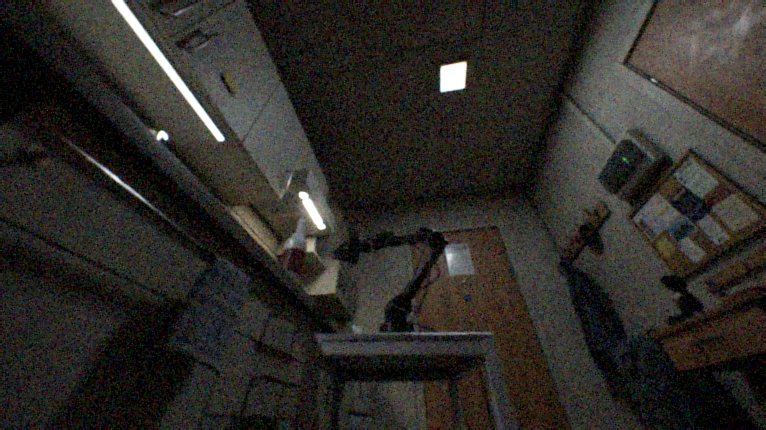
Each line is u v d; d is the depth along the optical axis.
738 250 0.958
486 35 1.661
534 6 1.548
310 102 1.994
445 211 2.684
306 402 0.539
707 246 1.051
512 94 1.956
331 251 1.987
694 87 1.049
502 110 2.055
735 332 0.773
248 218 1.492
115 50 0.794
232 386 0.536
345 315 2.105
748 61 0.878
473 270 2.210
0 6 0.254
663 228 1.230
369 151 2.351
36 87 0.303
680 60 1.090
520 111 2.062
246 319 0.599
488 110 2.054
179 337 0.366
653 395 1.086
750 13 0.861
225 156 1.105
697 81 1.036
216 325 0.431
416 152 2.363
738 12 0.891
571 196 1.933
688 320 0.900
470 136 2.236
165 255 0.424
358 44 1.695
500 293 2.053
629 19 1.301
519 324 1.887
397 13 1.570
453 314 2.009
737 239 0.945
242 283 0.506
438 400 1.679
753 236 0.911
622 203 1.468
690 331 0.905
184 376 0.434
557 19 1.598
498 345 1.823
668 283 0.989
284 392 0.720
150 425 0.375
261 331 0.648
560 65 1.801
